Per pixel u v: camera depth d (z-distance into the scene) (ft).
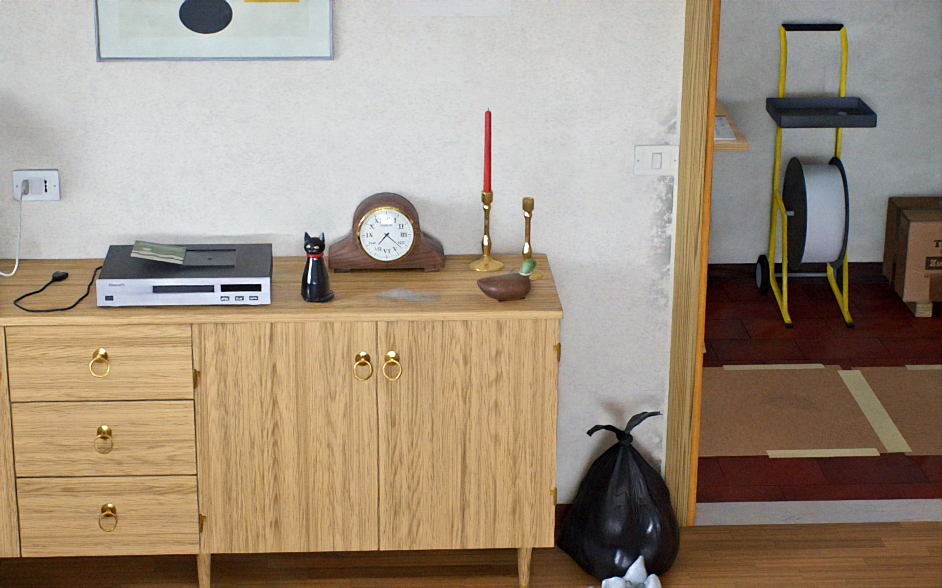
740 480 19.360
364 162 17.112
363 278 16.789
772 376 21.889
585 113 17.078
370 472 16.486
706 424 20.623
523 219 17.360
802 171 23.095
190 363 16.082
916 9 23.811
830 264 23.814
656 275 17.598
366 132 17.026
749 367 22.132
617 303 17.665
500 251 17.444
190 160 17.021
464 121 17.042
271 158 17.054
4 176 16.976
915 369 22.113
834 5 23.740
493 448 16.476
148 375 16.096
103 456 16.306
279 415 16.274
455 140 17.093
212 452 16.348
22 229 17.138
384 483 16.526
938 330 23.307
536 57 16.894
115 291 15.976
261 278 16.011
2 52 16.627
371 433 16.371
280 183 17.132
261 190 17.143
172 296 16.017
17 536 16.499
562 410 17.973
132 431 16.248
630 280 17.600
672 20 16.854
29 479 16.337
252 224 17.238
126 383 16.108
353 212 17.253
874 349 22.711
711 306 24.025
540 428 16.441
